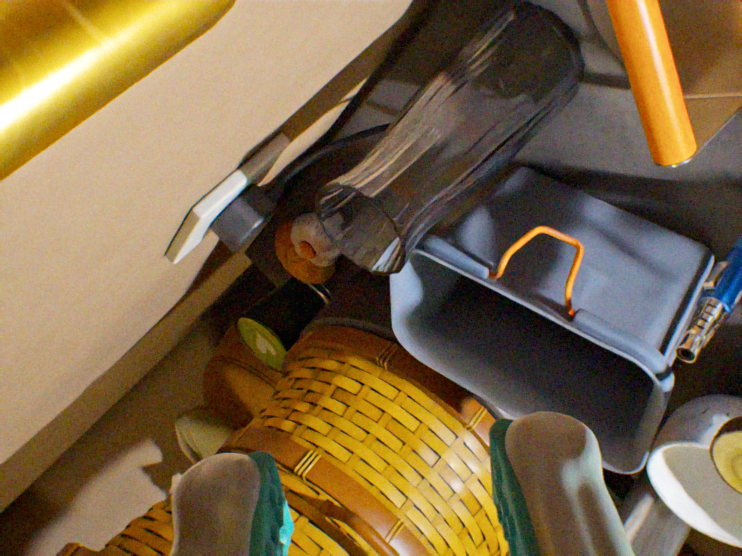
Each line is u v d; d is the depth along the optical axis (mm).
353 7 460
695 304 669
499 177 739
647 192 653
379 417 770
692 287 621
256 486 114
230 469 115
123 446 1735
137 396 1776
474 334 713
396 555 667
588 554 101
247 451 781
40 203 295
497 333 711
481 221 661
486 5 633
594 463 111
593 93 626
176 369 1825
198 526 110
